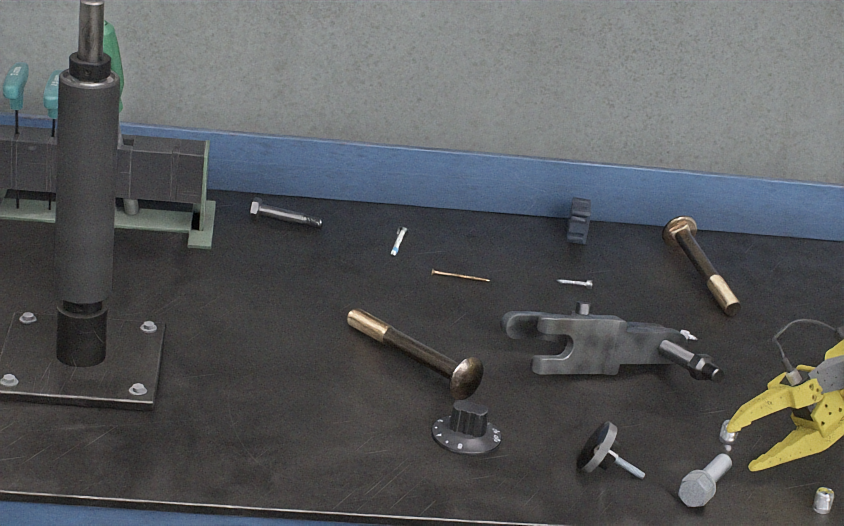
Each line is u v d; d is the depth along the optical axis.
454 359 1.538
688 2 1.772
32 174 1.665
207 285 1.610
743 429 1.487
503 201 1.835
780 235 1.878
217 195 1.796
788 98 1.832
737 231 1.872
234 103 1.793
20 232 1.662
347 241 1.733
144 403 1.392
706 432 1.475
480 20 1.767
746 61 1.808
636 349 1.543
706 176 1.837
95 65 1.306
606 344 1.530
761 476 1.420
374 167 1.806
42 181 1.669
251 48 1.765
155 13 1.740
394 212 1.811
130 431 1.366
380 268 1.687
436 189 1.823
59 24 1.738
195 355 1.489
